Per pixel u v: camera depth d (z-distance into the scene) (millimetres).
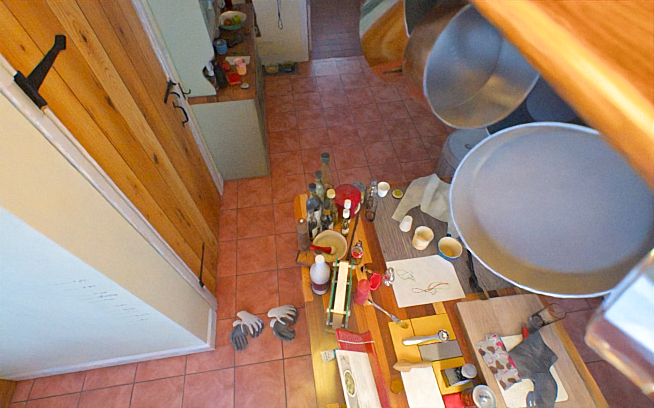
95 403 1879
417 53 553
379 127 3317
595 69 242
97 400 1888
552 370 1124
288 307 2145
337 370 1170
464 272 1394
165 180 1637
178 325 1584
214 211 2515
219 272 2366
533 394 1079
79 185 981
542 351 1159
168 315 1481
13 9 814
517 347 1160
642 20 224
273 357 2022
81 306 1222
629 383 1929
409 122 3362
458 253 1396
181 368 1987
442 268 1405
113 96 1239
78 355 1752
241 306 2215
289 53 3969
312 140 3205
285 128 3313
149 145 1502
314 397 1892
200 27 1818
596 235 499
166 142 1712
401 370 1143
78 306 1218
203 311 1970
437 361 1186
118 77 1294
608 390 1908
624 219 465
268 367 1988
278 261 2417
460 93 672
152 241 1375
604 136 235
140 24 1567
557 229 539
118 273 1128
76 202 958
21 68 816
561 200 519
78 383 1940
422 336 1218
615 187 460
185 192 1910
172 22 1775
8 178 741
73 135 982
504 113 585
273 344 2068
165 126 1726
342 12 4892
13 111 776
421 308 1304
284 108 3510
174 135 1844
